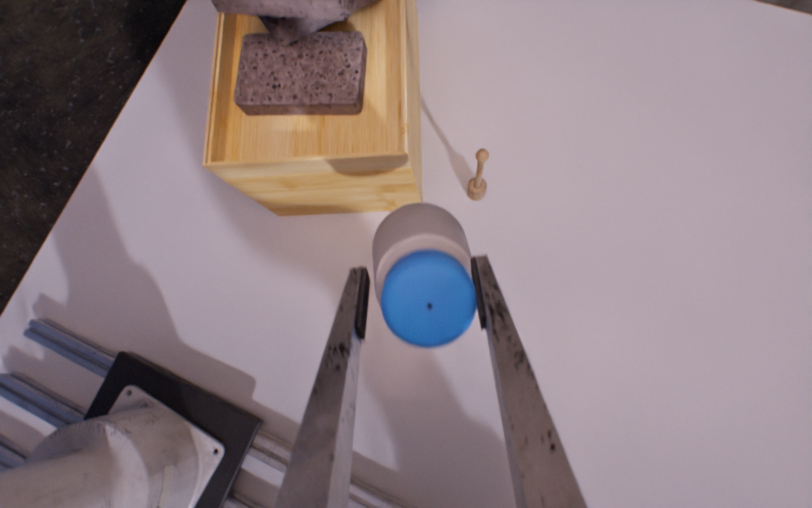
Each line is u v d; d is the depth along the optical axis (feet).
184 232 1.609
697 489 1.266
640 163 1.500
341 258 1.528
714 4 1.607
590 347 1.382
